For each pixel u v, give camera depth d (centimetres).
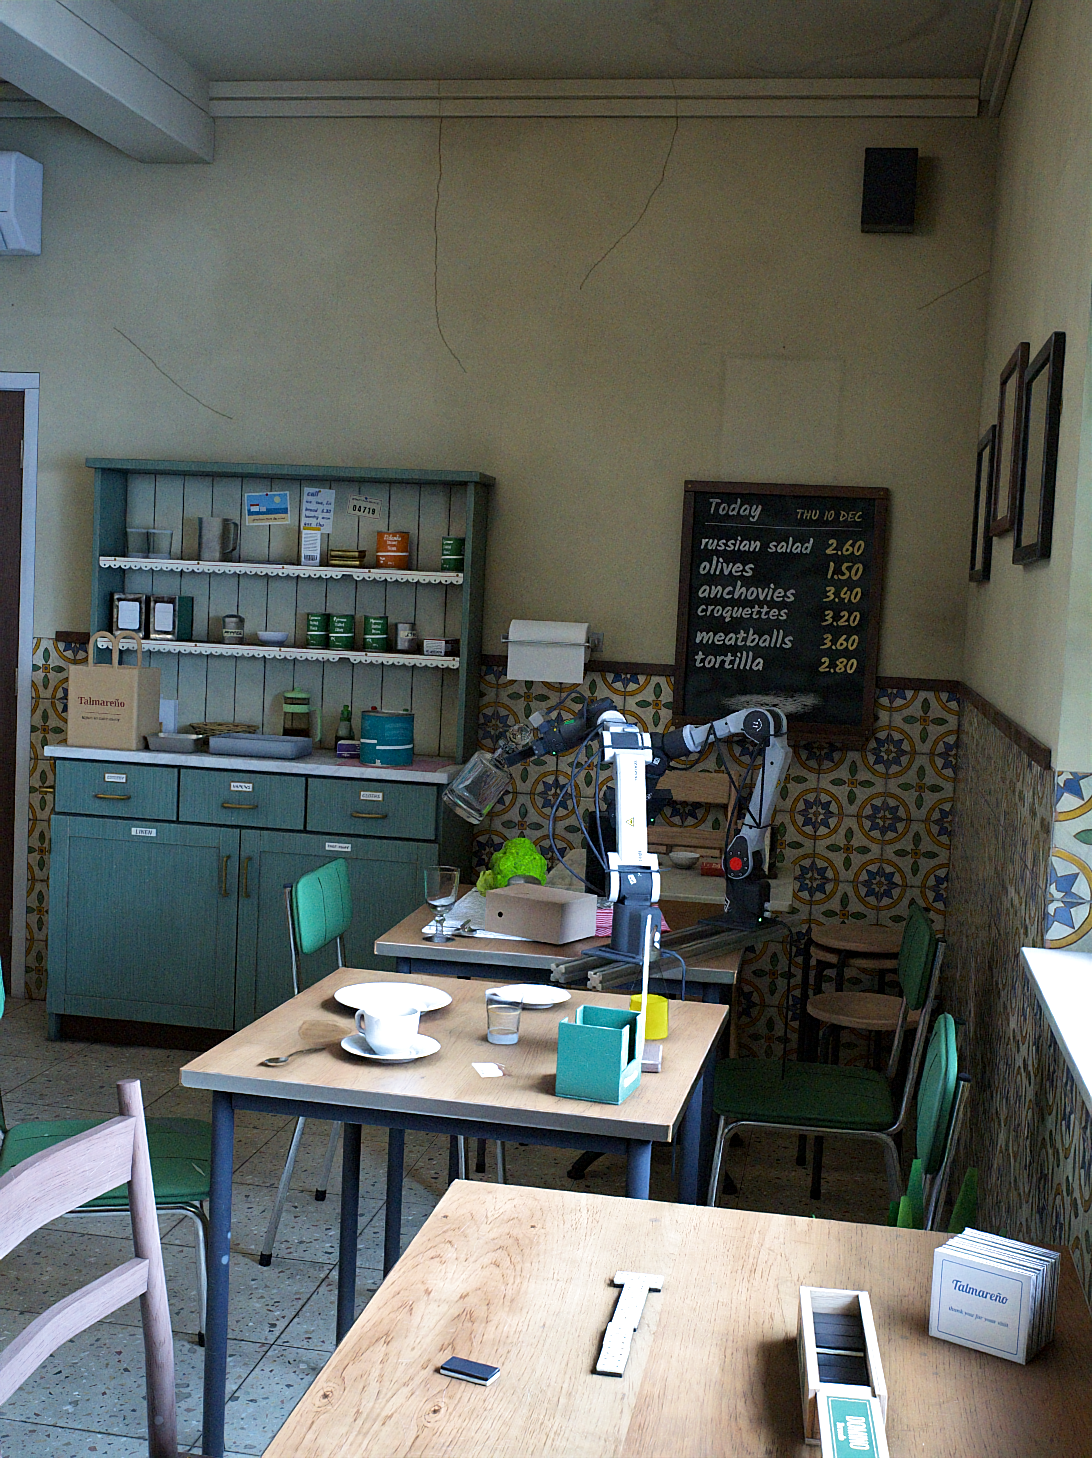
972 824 431.9
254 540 543.0
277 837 502.5
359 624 538.8
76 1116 452.1
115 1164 188.1
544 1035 269.2
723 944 336.2
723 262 513.3
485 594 533.5
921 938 335.8
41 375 554.5
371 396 535.5
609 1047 234.2
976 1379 156.1
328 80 524.8
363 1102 236.0
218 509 544.4
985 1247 165.6
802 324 510.5
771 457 514.9
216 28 480.2
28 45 423.7
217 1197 245.4
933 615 509.8
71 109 481.8
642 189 516.0
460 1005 285.8
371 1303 166.4
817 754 518.8
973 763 441.7
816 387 511.1
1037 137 365.9
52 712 562.1
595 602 527.5
